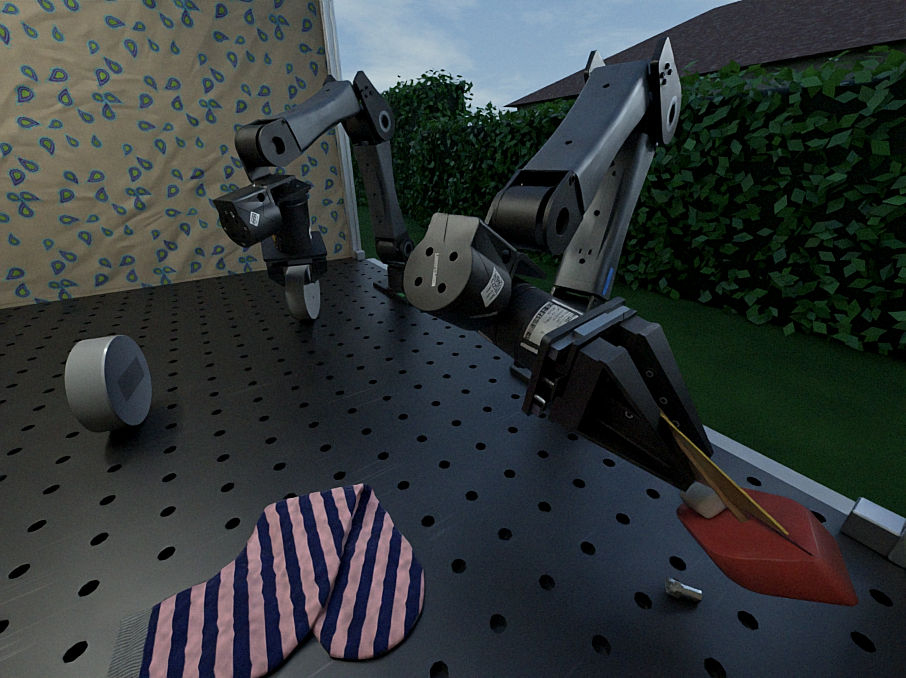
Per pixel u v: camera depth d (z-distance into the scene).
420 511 0.357
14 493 0.381
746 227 2.959
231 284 1.013
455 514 0.354
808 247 2.679
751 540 0.199
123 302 0.892
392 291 0.913
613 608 0.279
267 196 0.547
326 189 1.170
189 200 0.989
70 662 0.252
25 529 0.344
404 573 0.298
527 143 4.462
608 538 0.331
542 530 0.338
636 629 0.267
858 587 0.291
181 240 1.007
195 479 0.396
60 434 0.463
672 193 3.249
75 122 0.831
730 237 3.065
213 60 0.925
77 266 0.909
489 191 5.392
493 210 0.335
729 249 2.984
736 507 0.220
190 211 0.997
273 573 0.299
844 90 2.364
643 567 0.307
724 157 2.856
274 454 0.428
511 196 0.327
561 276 0.465
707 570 0.304
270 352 0.655
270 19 0.960
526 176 0.362
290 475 0.400
